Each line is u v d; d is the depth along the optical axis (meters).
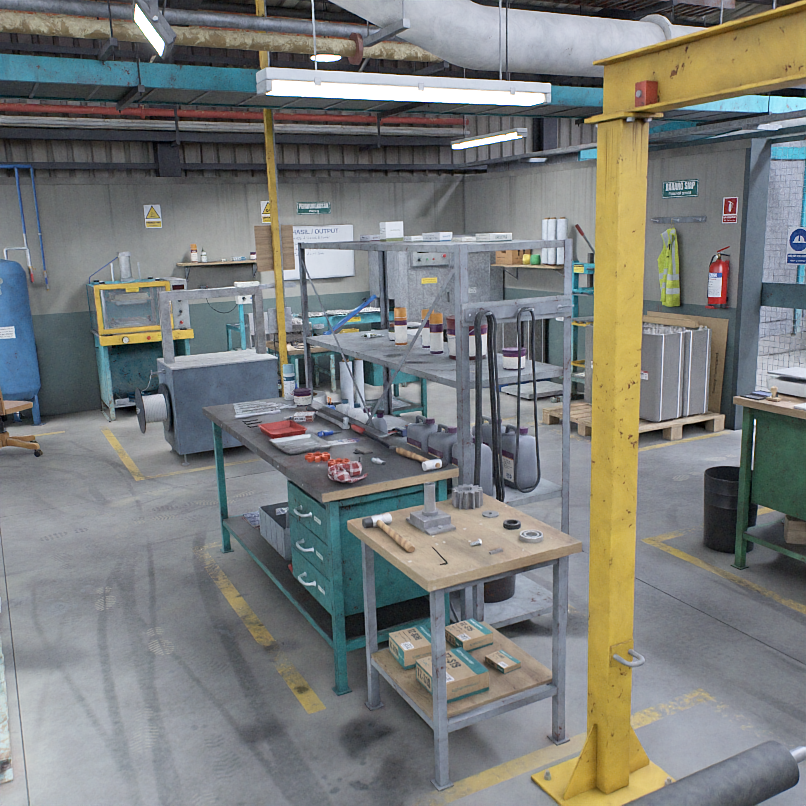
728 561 4.411
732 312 6.916
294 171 9.570
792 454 3.995
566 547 2.747
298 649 3.641
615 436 2.390
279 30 5.130
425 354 4.017
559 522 5.055
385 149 10.061
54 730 3.117
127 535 5.089
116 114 8.264
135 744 3.012
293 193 9.355
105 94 5.338
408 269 9.184
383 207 9.897
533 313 3.293
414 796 2.686
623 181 2.236
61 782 2.821
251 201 9.151
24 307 7.875
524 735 2.982
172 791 2.753
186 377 6.417
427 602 3.597
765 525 4.365
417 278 9.209
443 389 9.216
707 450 6.489
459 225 10.422
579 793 2.653
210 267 9.072
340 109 6.301
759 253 6.804
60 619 4.010
